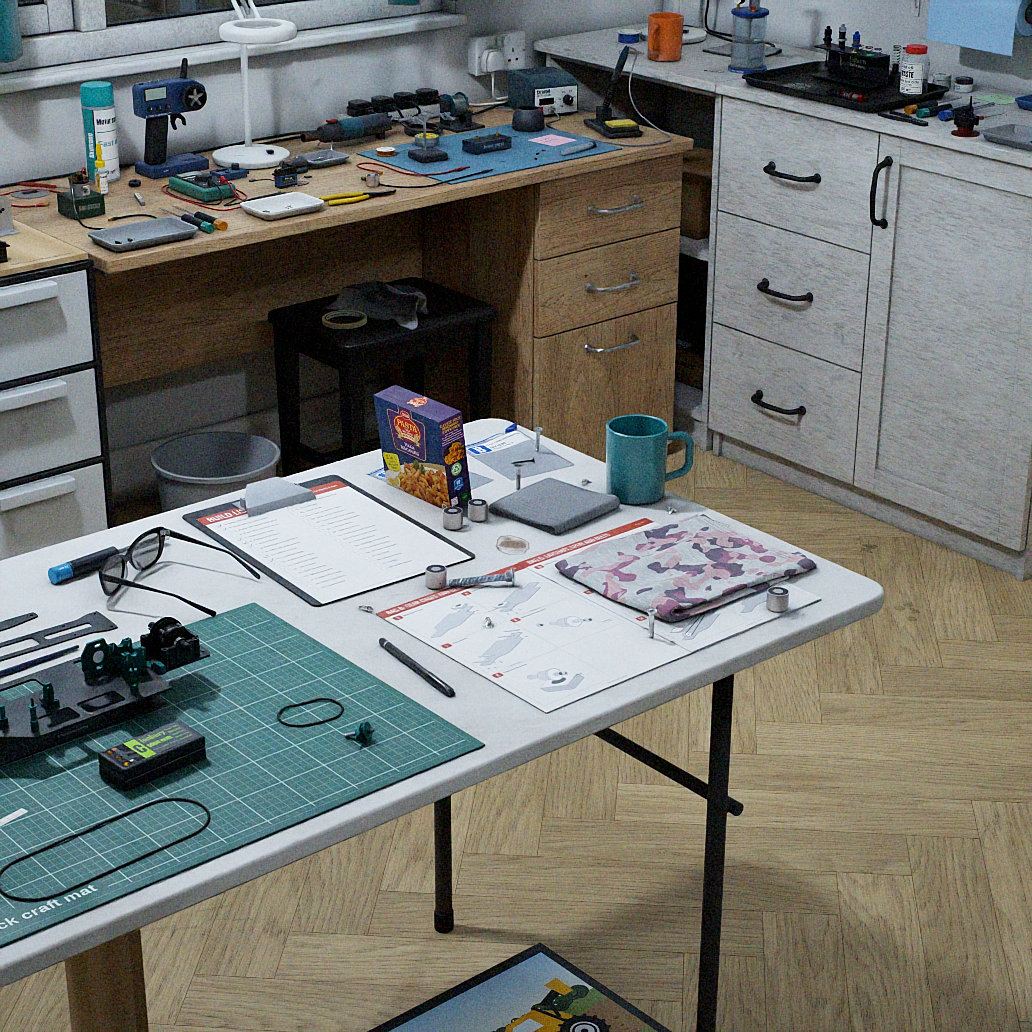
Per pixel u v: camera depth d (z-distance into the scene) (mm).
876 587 2424
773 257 4426
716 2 4946
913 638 3924
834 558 4251
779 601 2348
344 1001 2898
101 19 4173
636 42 4791
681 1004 2895
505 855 3238
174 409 4524
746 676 3782
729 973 2961
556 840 3278
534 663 2242
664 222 4504
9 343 3559
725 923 3073
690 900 3128
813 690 3734
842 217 4245
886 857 3237
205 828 1936
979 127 4043
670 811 3358
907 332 4201
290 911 3096
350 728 2109
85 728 2100
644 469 2618
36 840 1916
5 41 3838
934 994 2919
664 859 3229
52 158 4143
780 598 2346
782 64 4588
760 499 4530
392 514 2604
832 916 3091
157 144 4123
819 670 3804
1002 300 3994
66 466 3712
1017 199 3906
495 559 2490
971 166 3959
